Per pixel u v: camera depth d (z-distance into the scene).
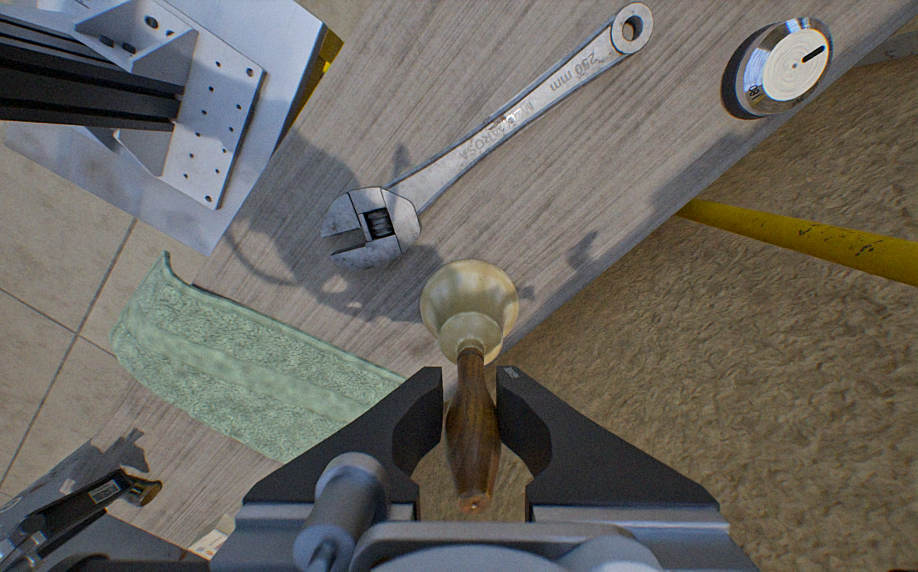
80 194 0.920
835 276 0.180
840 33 0.182
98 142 0.409
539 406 0.110
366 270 0.249
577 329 0.322
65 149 0.423
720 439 0.170
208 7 0.358
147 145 0.379
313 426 0.300
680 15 0.181
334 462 0.069
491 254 0.241
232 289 0.259
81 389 1.215
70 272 1.020
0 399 1.249
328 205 0.230
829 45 0.171
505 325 0.241
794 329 0.178
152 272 0.276
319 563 0.053
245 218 0.236
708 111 0.199
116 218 0.945
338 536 0.055
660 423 0.200
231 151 0.408
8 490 1.475
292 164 0.220
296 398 0.290
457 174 0.210
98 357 1.152
